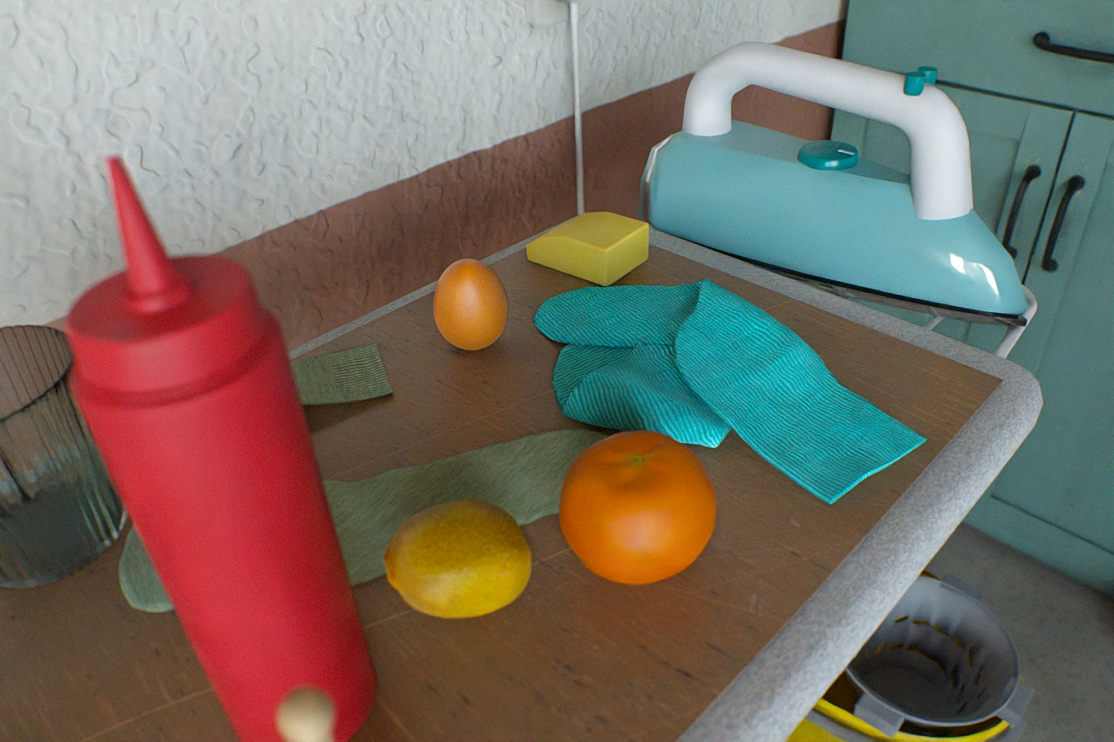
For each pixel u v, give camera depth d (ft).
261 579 0.738
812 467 1.257
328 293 2.588
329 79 2.301
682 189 1.980
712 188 1.931
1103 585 4.490
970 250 1.664
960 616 3.425
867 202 1.741
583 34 2.927
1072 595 4.515
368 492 1.259
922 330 1.595
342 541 1.178
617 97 3.187
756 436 1.317
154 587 1.120
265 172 2.275
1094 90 3.352
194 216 2.178
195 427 0.630
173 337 0.601
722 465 1.288
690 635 1.030
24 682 1.005
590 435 1.352
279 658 0.799
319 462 1.336
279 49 2.162
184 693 0.988
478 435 1.376
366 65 2.366
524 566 1.028
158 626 1.074
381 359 1.577
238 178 2.225
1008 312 1.685
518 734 0.929
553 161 3.075
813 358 1.465
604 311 1.650
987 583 4.624
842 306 1.681
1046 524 4.410
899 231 1.718
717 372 1.426
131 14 1.871
